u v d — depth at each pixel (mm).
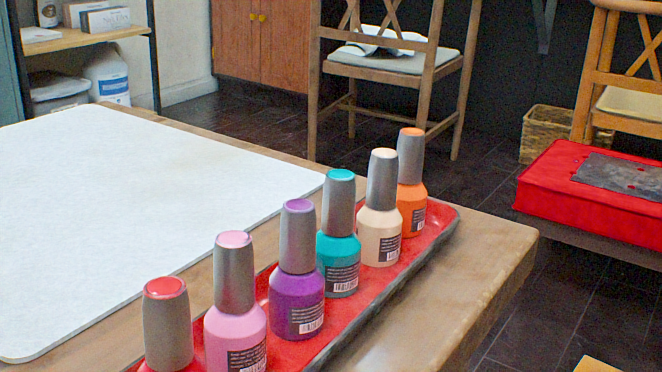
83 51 2628
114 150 578
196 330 336
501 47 2781
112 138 605
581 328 1629
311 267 336
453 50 2454
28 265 402
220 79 3333
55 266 402
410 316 379
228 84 3313
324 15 2864
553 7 2604
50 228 445
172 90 3094
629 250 1554
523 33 2710
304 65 2947
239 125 2886
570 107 2705
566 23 2603
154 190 507
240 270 291
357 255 377
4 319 352
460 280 417
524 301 1726
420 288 406
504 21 2737
